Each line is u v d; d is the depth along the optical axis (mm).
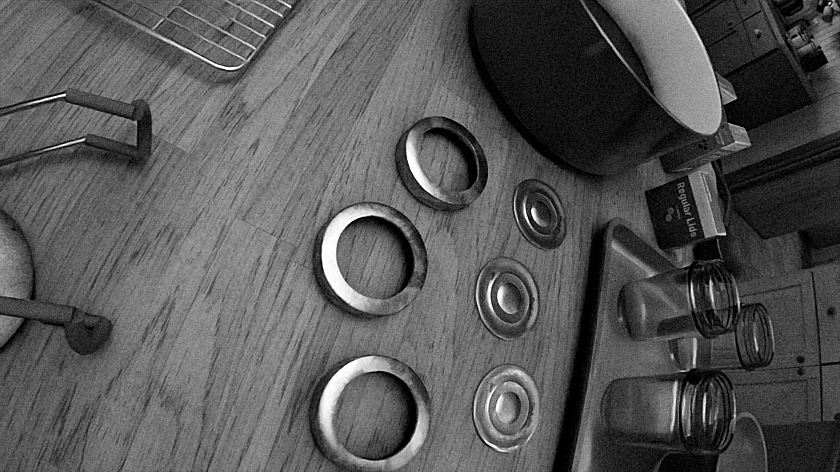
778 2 2520
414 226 280
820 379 1415
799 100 2323
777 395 1551
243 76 261
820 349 1464
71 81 202
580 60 293
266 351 226
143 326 196
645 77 467
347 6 321
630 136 327
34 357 164
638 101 291
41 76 193
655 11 432
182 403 196
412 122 321
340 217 255
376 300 252
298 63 284
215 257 225
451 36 373
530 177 372
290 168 262
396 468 229
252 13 275
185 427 193
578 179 409
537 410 307
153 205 214
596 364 321
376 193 289
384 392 255
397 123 314
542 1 294
